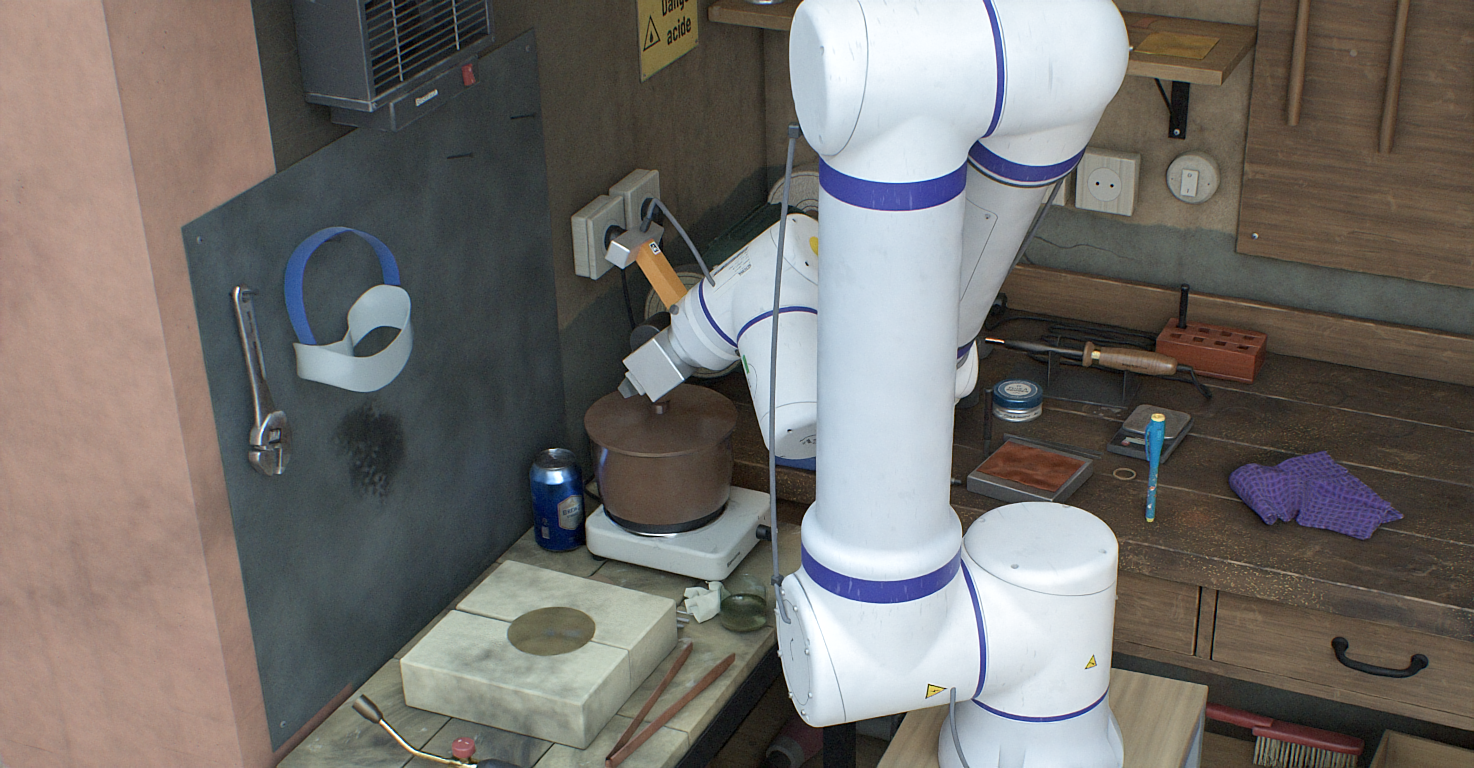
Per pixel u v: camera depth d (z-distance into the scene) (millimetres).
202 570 2173
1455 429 2857
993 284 2158
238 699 2265
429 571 2572
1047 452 2754
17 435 2186
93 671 2320
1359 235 2925
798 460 2764
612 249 2404
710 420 2620
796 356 2306
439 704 2402
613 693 2391
